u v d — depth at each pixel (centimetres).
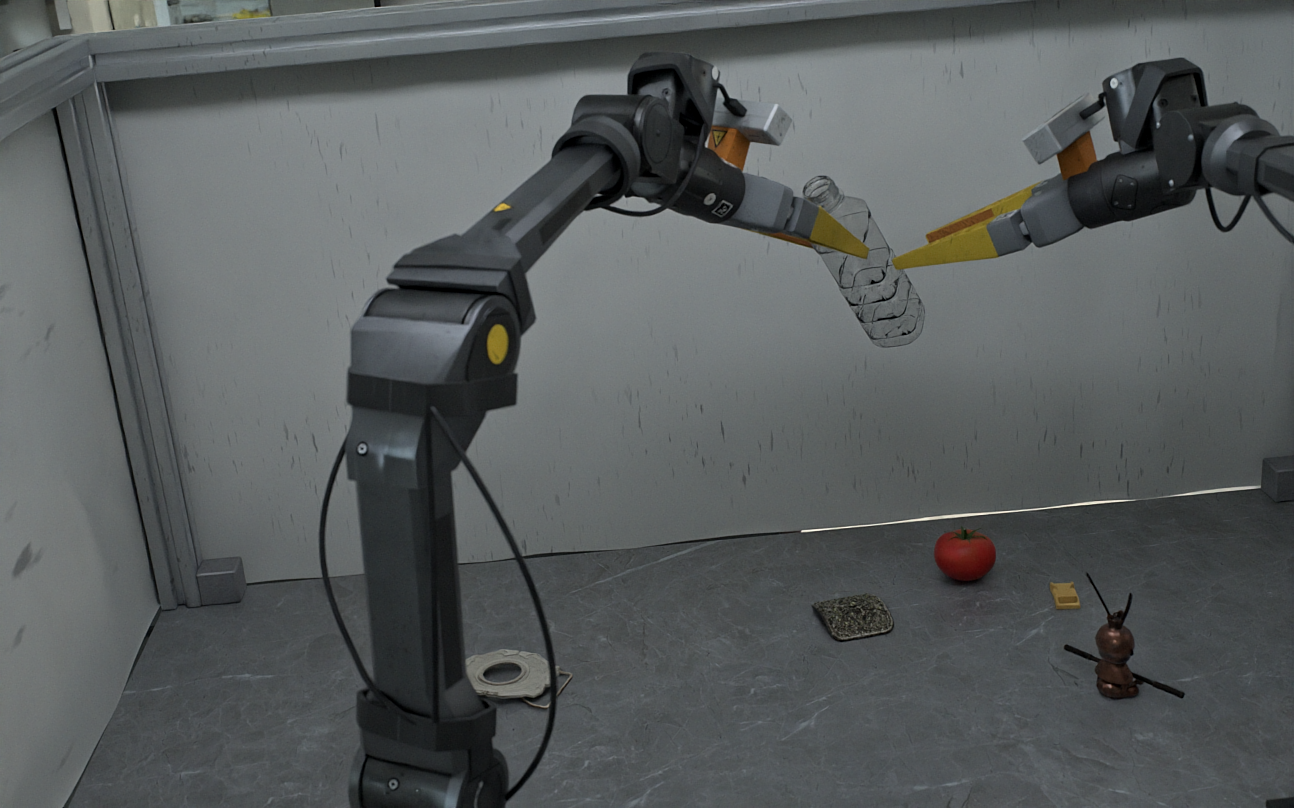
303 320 155.8
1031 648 141.0
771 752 129.0
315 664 148.5
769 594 154.4
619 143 110.0
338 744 135.2
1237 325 162.2
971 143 153.6
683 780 126.3
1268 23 151.3
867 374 161.1
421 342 92.9
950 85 151.5
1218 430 166.2
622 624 151.1
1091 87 152.3
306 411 159.2
